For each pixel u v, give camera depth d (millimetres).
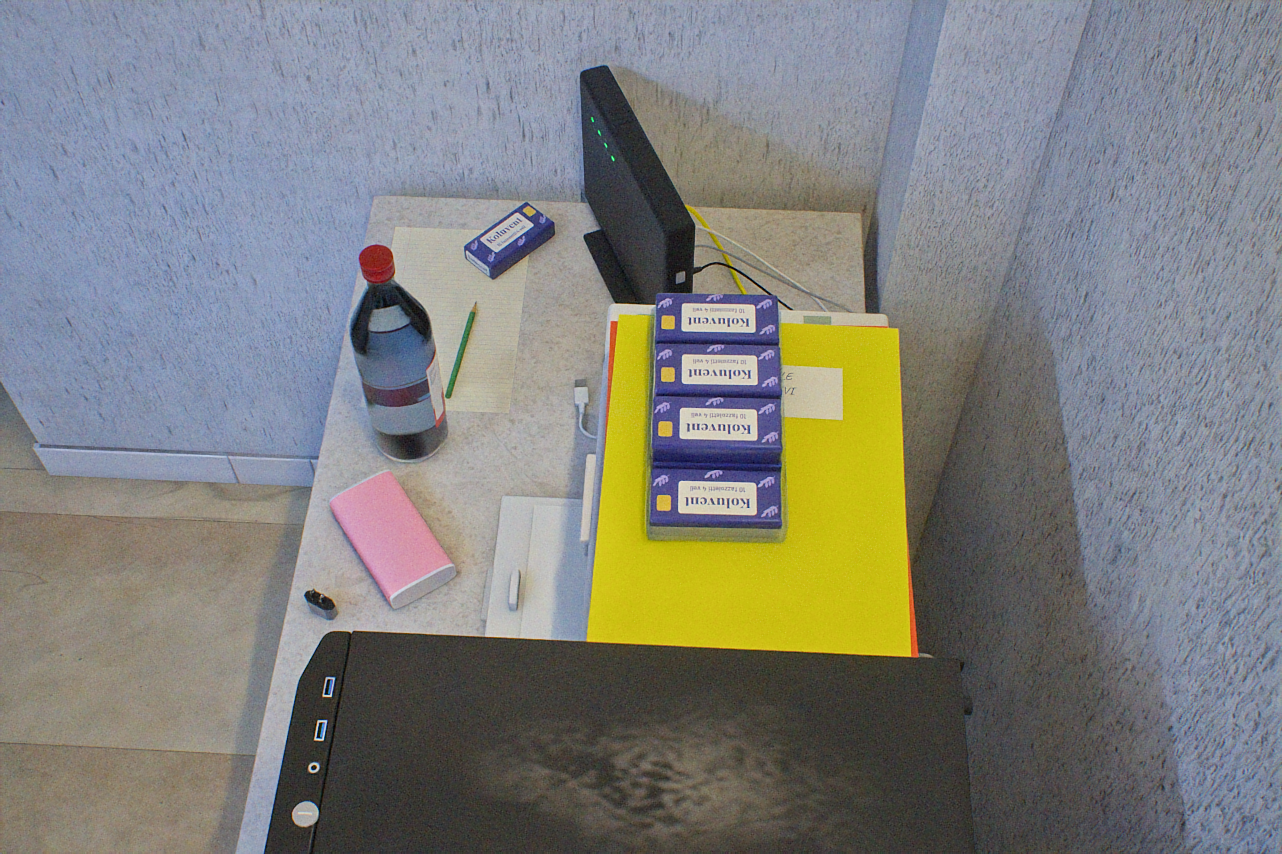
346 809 902
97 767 2167
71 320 2111
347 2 1603
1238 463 941
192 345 2145
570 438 1606
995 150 1495
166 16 1632
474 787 910
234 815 2125
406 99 1717
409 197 1811
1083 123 1348
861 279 1733
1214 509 978
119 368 2204
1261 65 927
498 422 1618
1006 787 1540
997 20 1357
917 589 2155
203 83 1713
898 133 1627
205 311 2075
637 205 1561
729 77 1662
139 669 2256
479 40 1638
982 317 1718
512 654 961
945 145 1492
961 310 1710
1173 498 1062
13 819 2123
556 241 1769
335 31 1637
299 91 1716
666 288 1564
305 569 1515
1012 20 1357
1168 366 1081
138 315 2092
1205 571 989
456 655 961
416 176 1825
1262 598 890
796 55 1630
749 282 1731
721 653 961
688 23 1602
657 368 1198
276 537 2389
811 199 1819
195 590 2334
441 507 1556
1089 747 1242
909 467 1993
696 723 933
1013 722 1524
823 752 922
